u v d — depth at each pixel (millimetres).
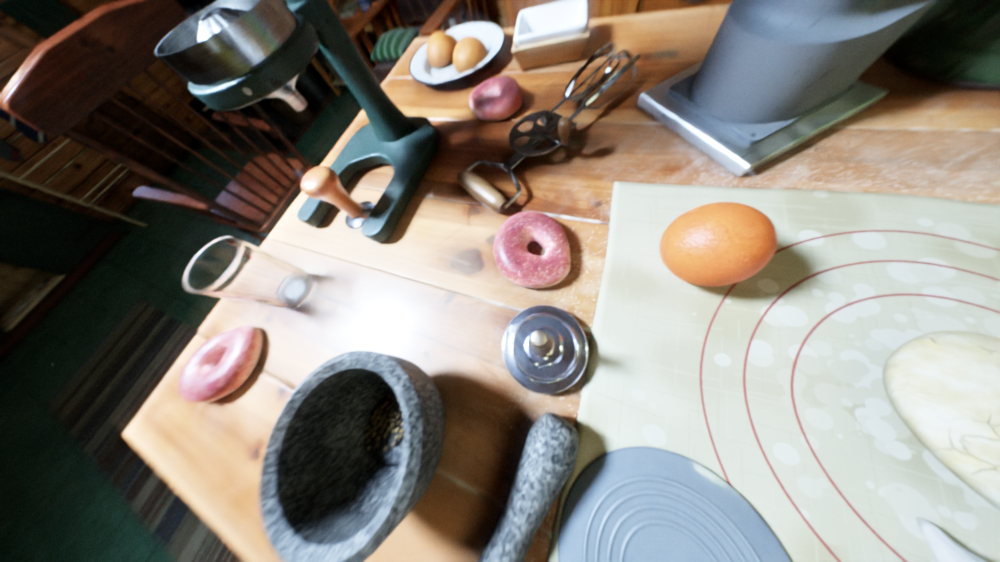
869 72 274
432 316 269
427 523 196
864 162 235
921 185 216
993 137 220
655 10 1141
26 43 1900
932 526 138
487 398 223
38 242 1916
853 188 228
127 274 2016
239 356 278
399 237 327
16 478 1417
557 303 245
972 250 190
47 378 1711
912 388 150
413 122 386
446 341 254
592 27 427
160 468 266
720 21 361
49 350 1833
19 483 1398
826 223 220
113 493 1246
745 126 256
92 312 1908
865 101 244
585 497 178
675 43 363
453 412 225
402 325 272
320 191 275
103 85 646
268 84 204
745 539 151
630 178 285
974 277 184
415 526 197
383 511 135
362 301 297
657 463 177
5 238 1804
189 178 2469
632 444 187
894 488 151
